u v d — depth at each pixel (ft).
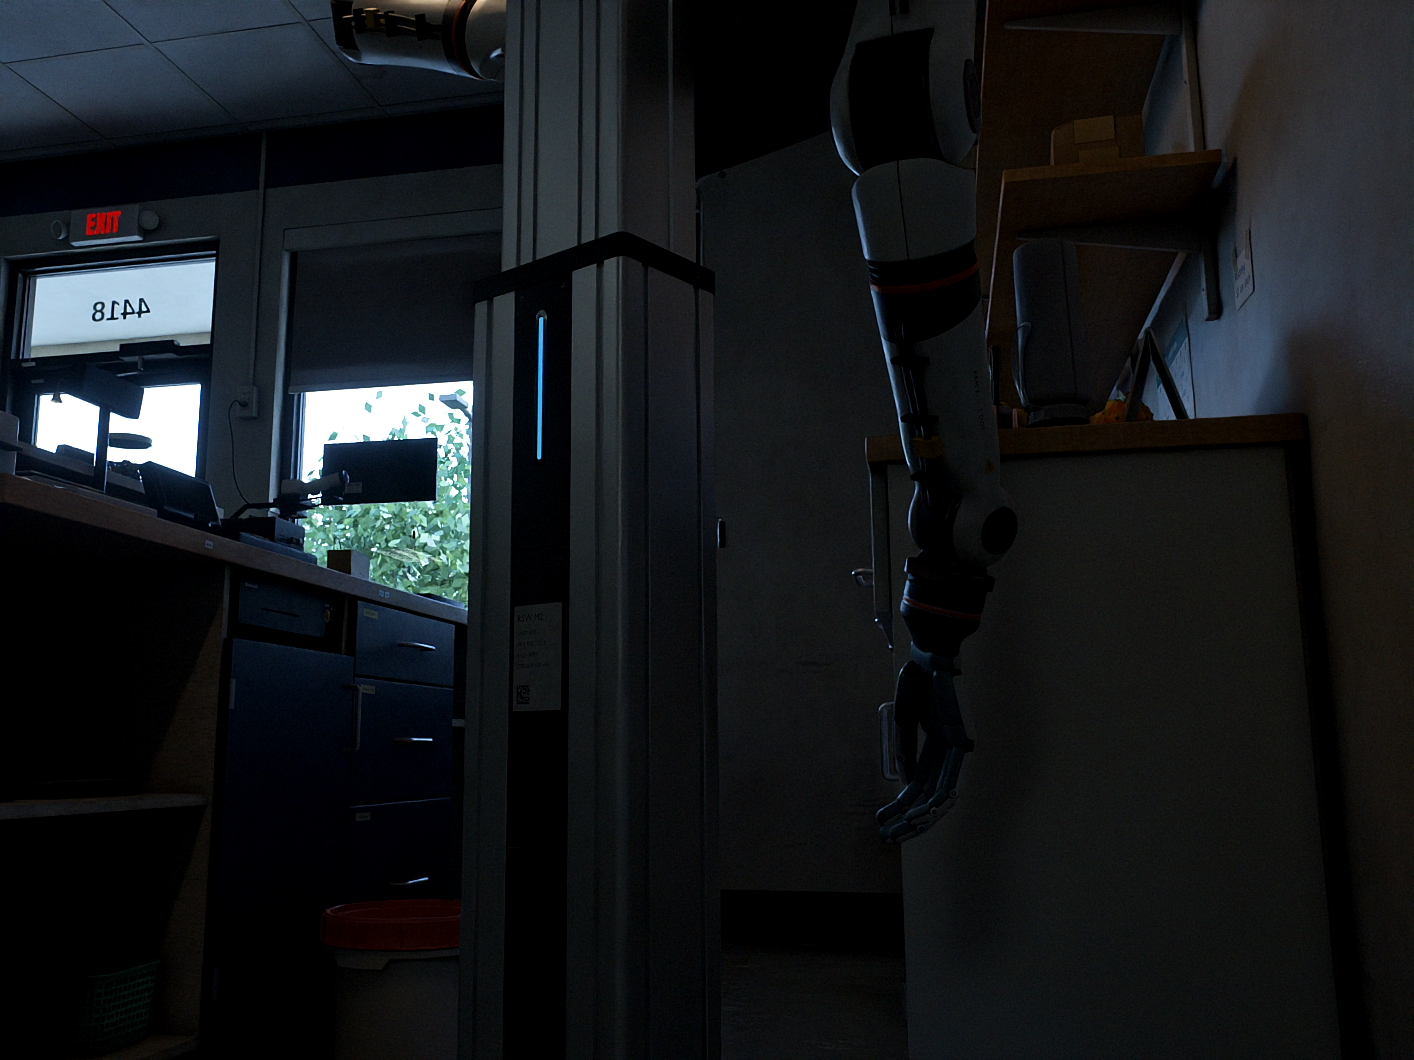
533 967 2.848
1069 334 4.731
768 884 13.979
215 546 7.000
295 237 16.789
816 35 3.395
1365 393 3.740
